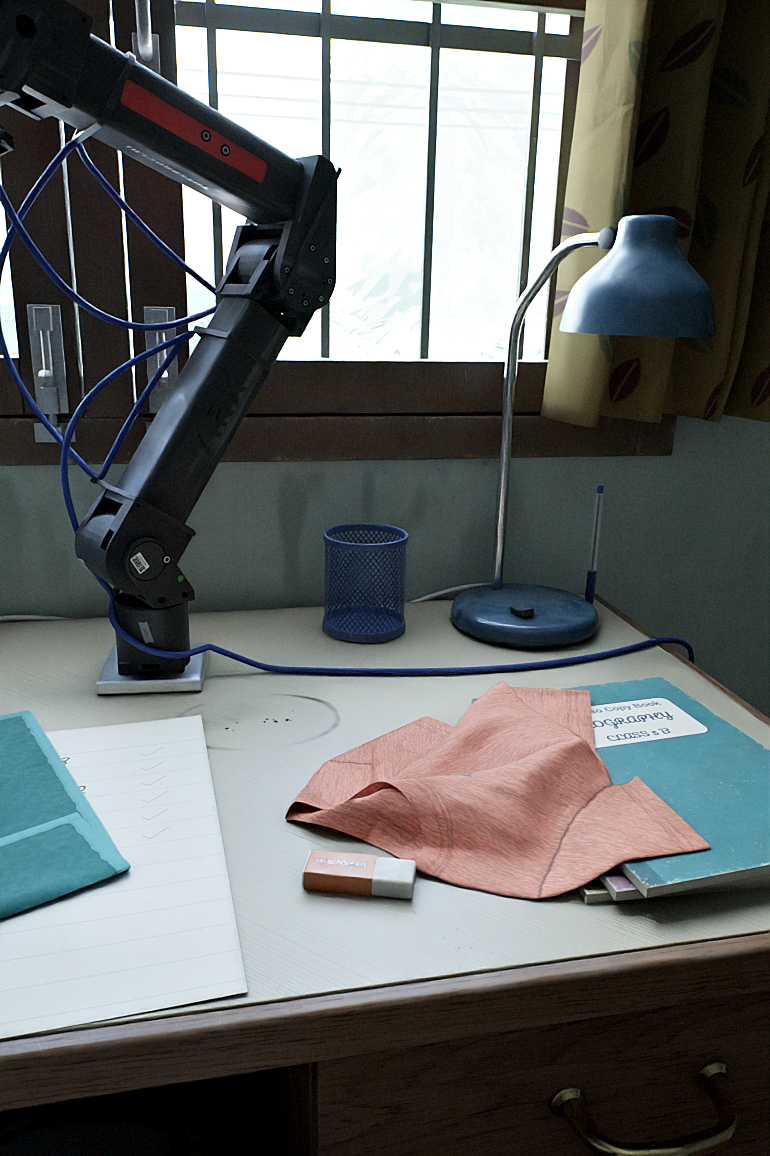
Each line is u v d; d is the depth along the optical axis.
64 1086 0.390
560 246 0.777
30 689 0.730
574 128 0.816
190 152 0.645
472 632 0.855
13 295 0.794
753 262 0.826
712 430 0.989
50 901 0.477
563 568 1.002
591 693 0.701
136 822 0.549
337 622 0.848
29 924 0.459
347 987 0.423
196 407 0.700
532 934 0.461
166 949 0.443
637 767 0.590
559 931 0.464
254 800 0.577
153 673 0.738
